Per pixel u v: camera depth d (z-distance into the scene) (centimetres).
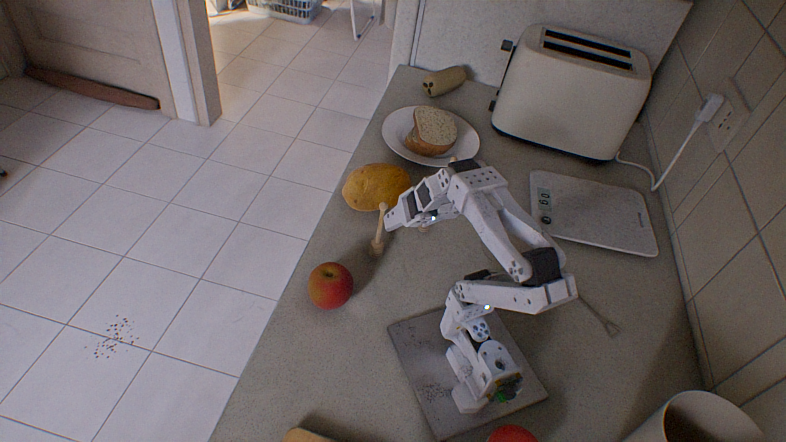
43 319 152.6
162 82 218.2
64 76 231.9
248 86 259.5
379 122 97.1
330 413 55.6
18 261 165.8
